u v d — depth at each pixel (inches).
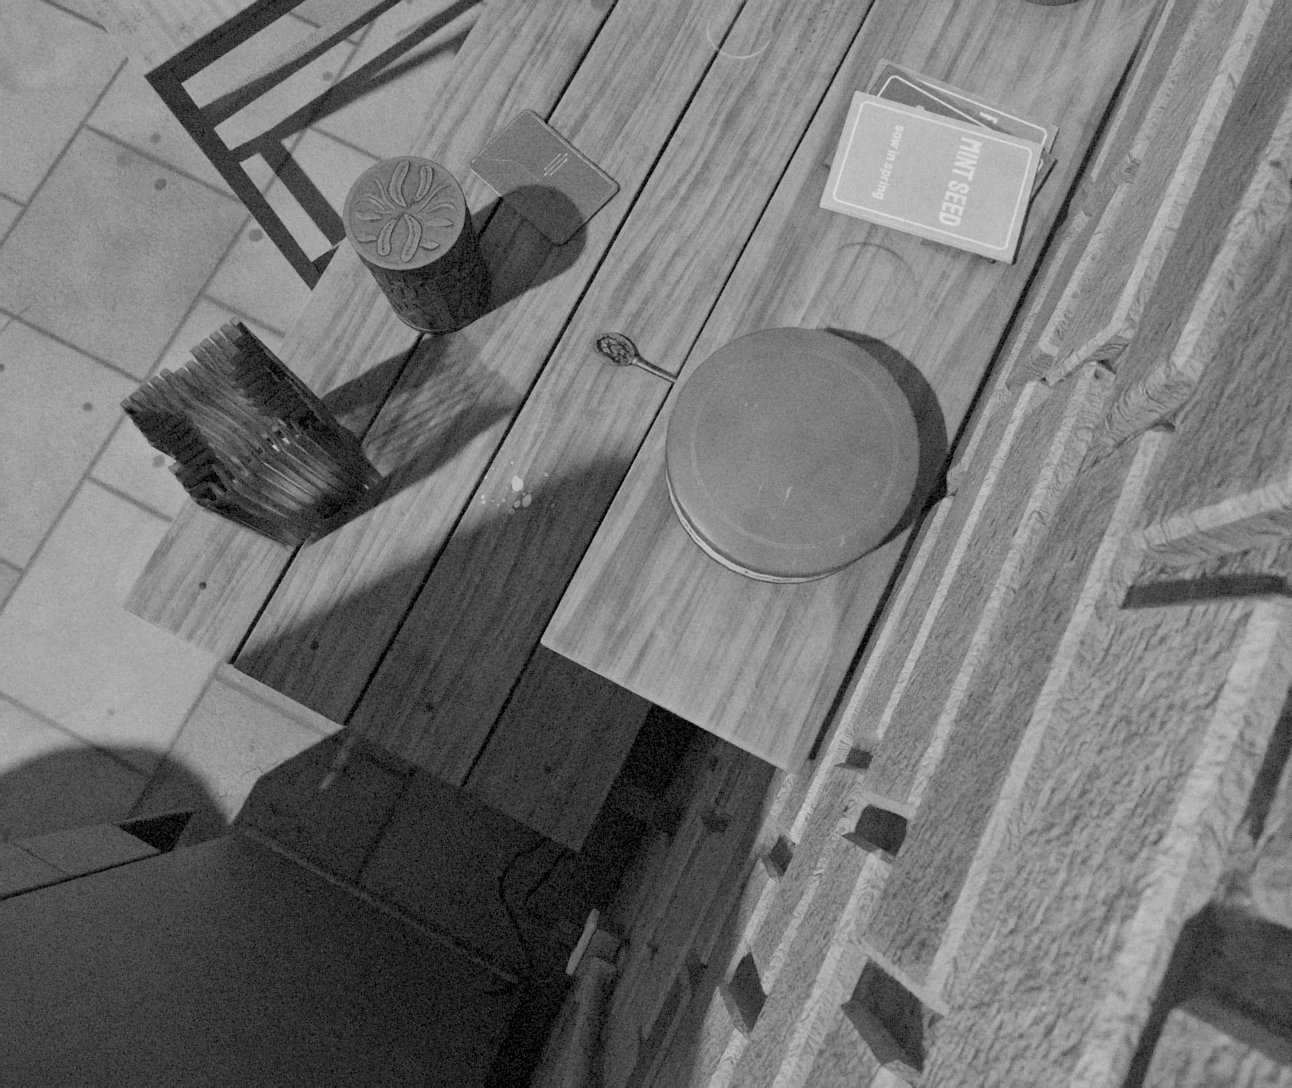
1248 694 6.59
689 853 33.23
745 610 19.74
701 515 18.46
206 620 37.81
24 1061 30.40
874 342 20.82
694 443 18.72
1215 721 6.64
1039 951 7.36
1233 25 15.03
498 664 37.50
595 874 65.32
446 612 37.87
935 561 17.64
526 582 38.09
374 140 75.54
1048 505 13.18
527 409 39.42
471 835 65.80
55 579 69.08
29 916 39.00
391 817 66.01
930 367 20.71
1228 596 7.92
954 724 12.55
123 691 67.61
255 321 72.73
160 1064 33.83
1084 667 9.68
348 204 34.56
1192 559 8.73
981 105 21.74
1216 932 6.12
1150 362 11.17
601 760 36.82
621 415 39.37
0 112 76.00
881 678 17.42
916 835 11.27
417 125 41.82
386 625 37.78
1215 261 10.59
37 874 42.80
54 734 67.06
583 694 37.28
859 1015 10.69
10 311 72.88
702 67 42.35
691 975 22.36
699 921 24.02
